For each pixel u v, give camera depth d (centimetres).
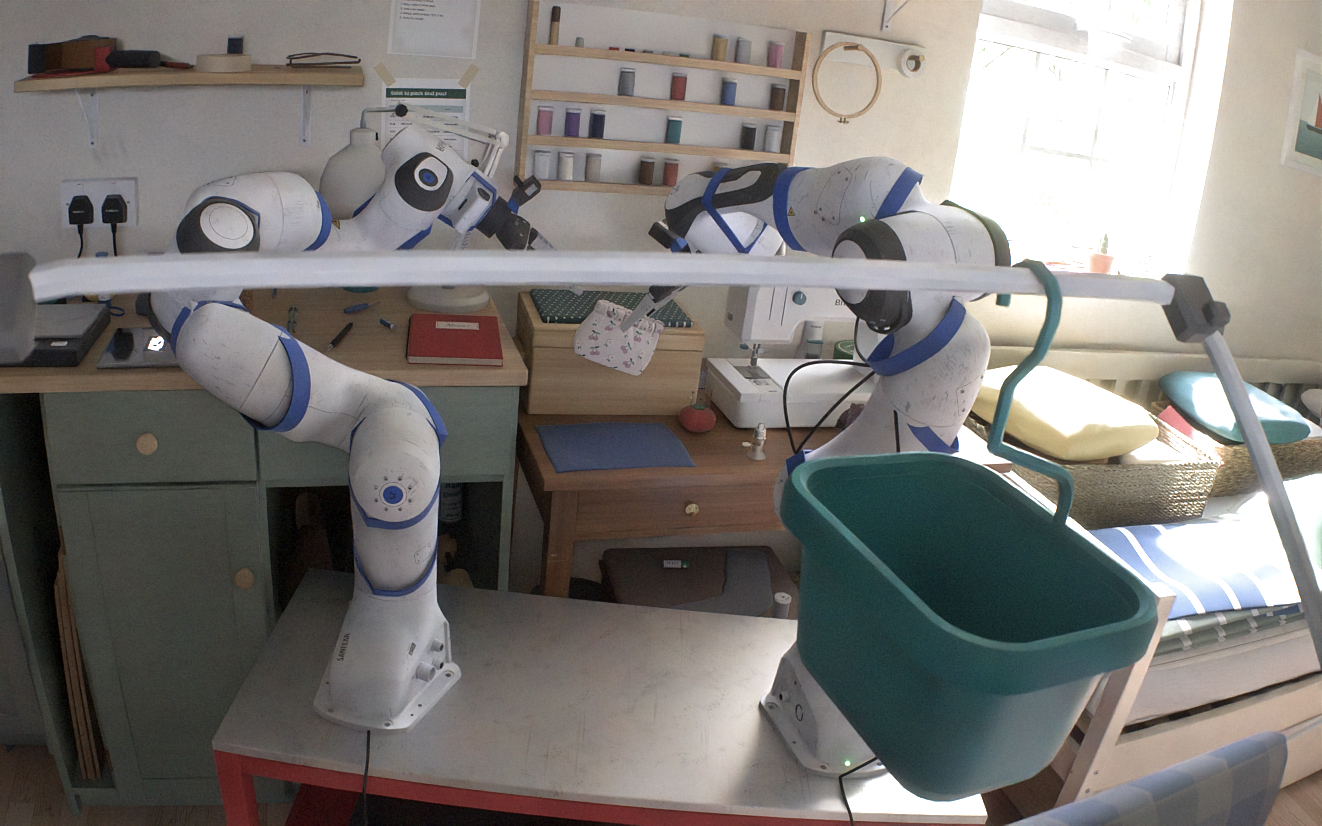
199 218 109.2
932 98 208.7
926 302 103.8
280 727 122.3
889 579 43.1
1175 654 167.0
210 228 109.1
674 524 168.8
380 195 145.3
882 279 39.2
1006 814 198.5
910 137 211.2
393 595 126.8
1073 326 246.0
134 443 140.0
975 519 55.5
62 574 148.4
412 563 126.4
